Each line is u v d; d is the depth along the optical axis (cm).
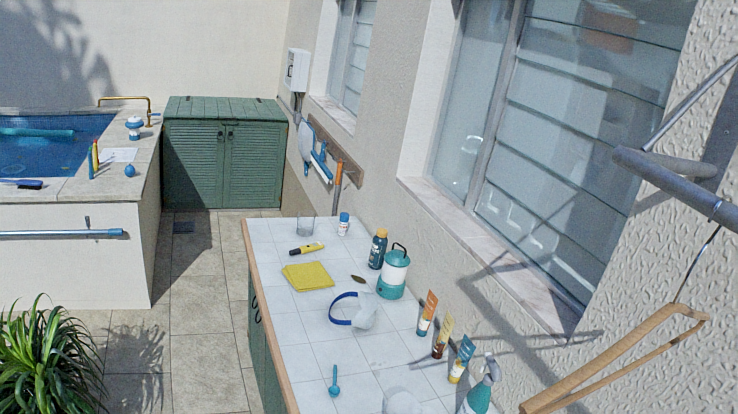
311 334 126.8
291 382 107.4
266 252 163.9
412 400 108.9
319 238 181.7
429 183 169.2
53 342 124.1
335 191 223.5
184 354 208.9
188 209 350.3
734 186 53.0
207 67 367.2
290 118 348.9
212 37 355.6
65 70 307.2
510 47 121.7
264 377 166.9
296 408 99.3
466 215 146.5
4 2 265.2
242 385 200.1
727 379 53.0
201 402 182.8
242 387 198.9
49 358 121.7
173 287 258.0
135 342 205.4
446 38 150.3
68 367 144.3
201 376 198.2
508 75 125.9
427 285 148.6
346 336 129.0
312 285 147.9
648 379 66.8
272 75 396.4
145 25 323.3
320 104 269.7
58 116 309.0
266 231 178.6
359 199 206.9
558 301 104.9
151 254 259.7
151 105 356.0
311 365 114.8
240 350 222.9
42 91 305.3
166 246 298.2
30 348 118.4
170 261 282.7
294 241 175.6
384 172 180.3
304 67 291.8
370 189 194.3
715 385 54.6
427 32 146.4
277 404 142.6
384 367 119.3
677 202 63.6
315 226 190.8
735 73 51.8
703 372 56.5
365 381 112.9
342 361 118.7
